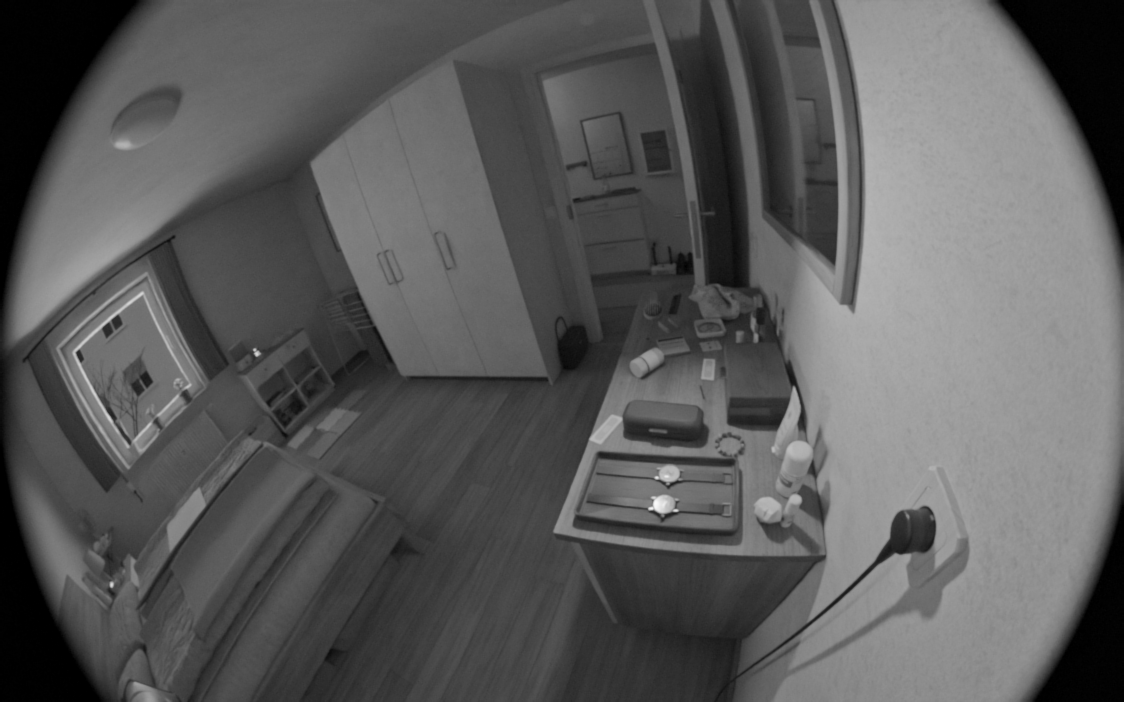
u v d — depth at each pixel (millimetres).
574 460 1716
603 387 2168
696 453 597
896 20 72
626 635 946
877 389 282
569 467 1684
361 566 1045
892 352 247
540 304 2148
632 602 699
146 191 745
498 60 1549
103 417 960
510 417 2135
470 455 1920
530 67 1539
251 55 567
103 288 873
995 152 55
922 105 105
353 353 3781
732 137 1129
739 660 721
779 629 477
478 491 1675
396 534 1238
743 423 615
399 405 2594
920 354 195
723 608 592
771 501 432
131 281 1161
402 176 1672
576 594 1124
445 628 1066
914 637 117
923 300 183
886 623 165
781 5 229
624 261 3649
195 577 644
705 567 483
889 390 254
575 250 2267
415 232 1895
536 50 1463
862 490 295
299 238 2913
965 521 109
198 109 607
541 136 1824
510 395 2339
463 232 1801
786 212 573
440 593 1208
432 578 1276
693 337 925
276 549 818
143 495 1231
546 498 1552
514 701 795
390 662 933
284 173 2358
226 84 617
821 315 473
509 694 820
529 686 840
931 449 170
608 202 3295
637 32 1252
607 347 2566
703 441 616
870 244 270
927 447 177
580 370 2393
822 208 375
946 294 149
